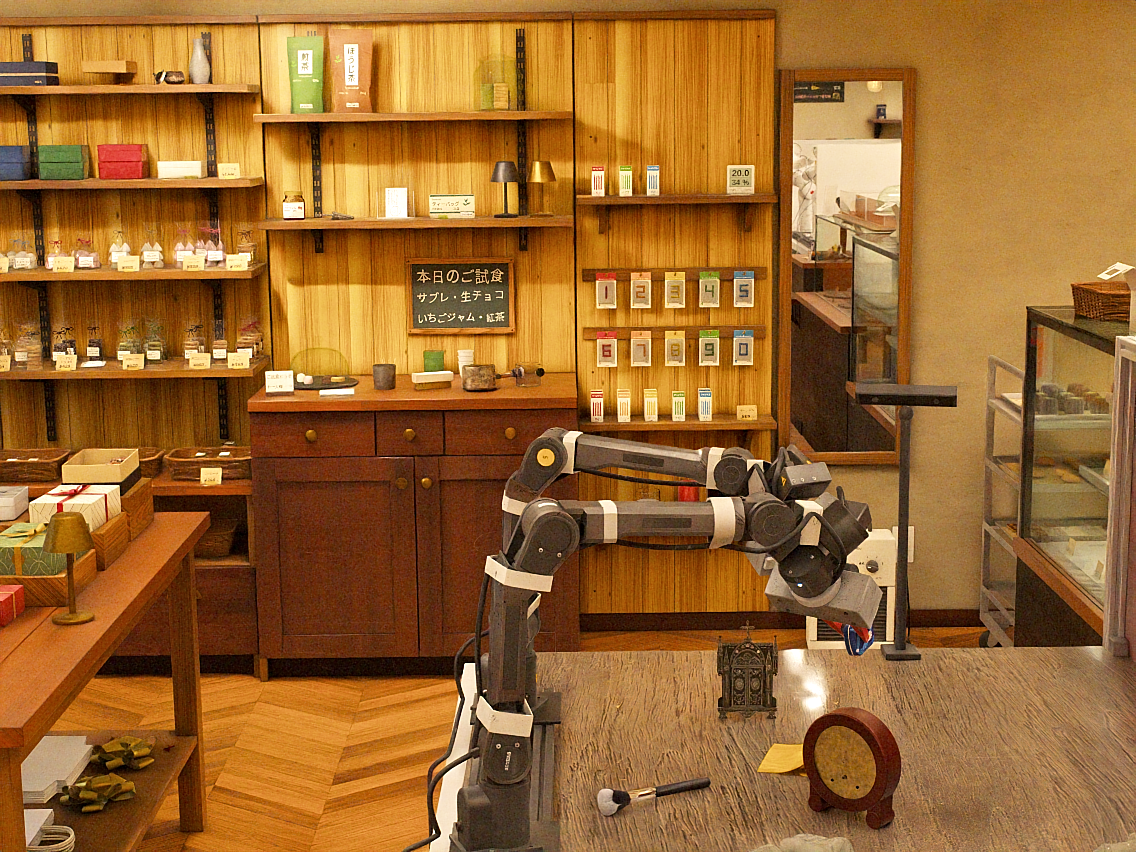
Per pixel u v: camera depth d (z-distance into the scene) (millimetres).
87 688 5340
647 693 2935
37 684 2938
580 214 5616
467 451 5243
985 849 2303
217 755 4768
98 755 4022
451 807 2469
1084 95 5580
